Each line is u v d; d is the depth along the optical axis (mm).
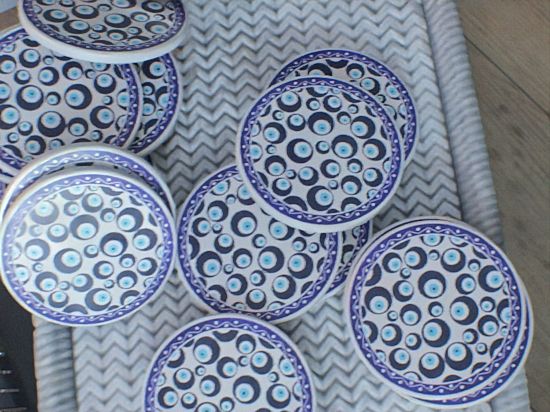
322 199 457
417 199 492
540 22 674
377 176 465
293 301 463
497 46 670
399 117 491
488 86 662
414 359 442
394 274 454
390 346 445
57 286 455
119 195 441
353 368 471
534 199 639
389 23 520
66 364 472
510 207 638
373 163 468
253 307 463
